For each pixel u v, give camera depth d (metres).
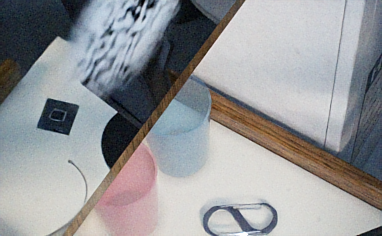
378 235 0.672
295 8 0.748
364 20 0.718
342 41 0.746
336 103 0.828
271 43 0.813
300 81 0.835
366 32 0.748
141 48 0.391
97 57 0.357
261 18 0.790
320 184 0.905
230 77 0.909
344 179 0.882
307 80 0.827
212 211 0.891
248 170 0.917
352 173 0.878
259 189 0.906
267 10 0.775
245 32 0.824
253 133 0.920
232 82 0.914
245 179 0.913
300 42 0.784
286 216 0.890
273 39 0.806
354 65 0.766
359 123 0.935
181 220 0.894
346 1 0.701
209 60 0.906
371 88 0.901
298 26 0.767
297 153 0.898
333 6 0.715
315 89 0.831
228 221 0.891
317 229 0.881
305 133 0.909
